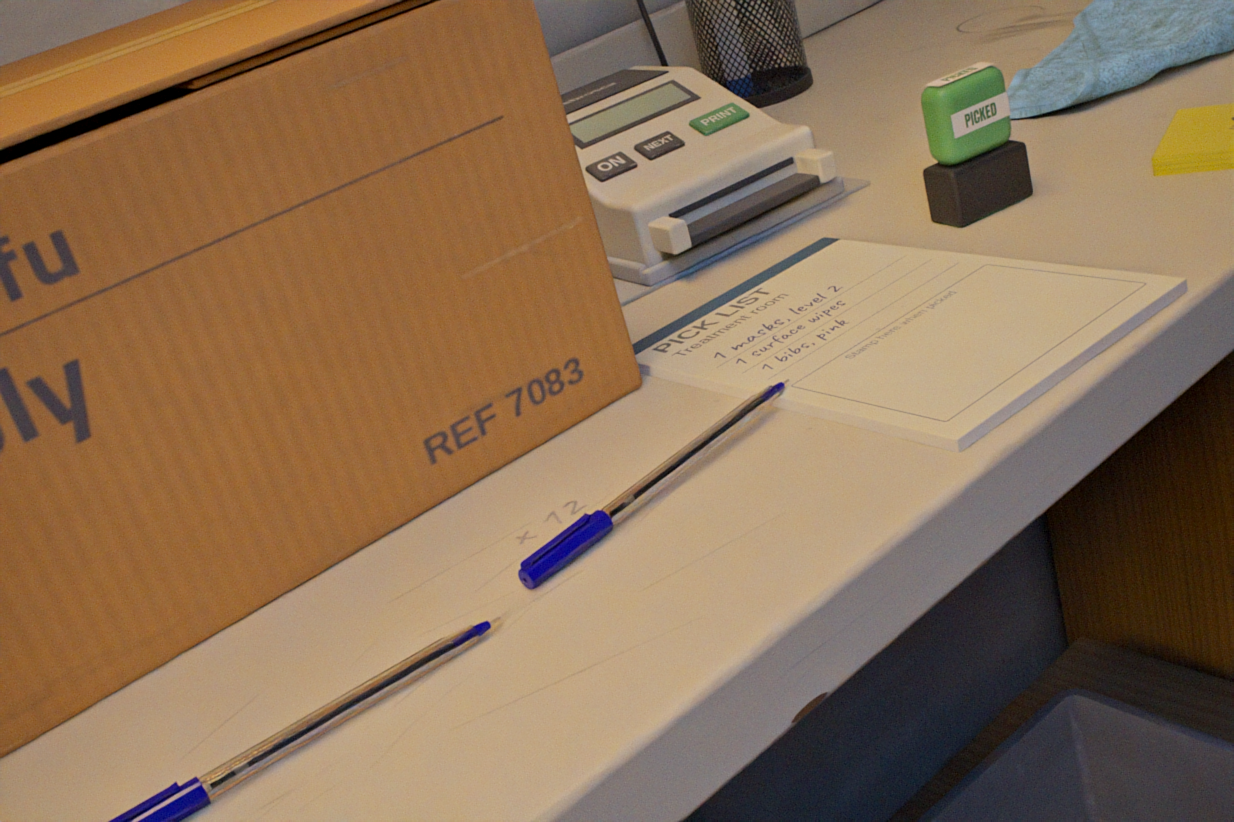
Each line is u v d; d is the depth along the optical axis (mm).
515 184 600
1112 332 571
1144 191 712
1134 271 630
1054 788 1353
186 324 526
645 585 504
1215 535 1451
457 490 610
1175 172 721
